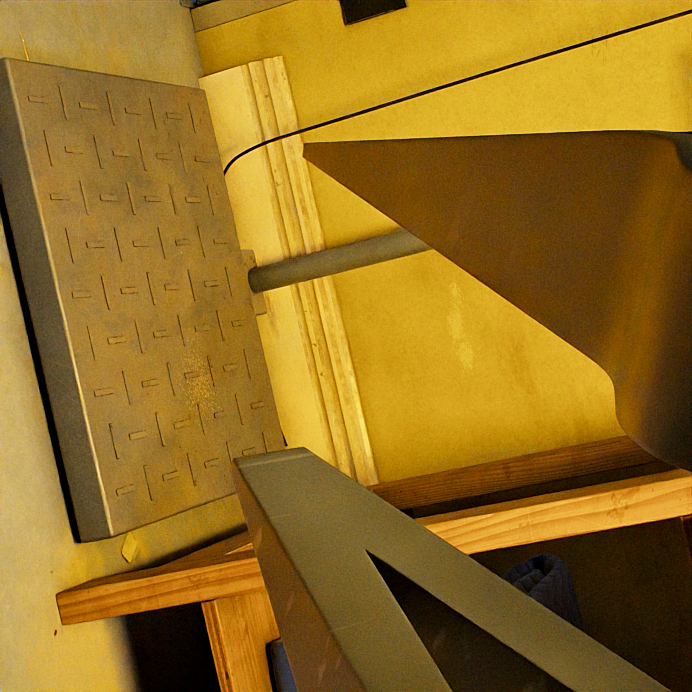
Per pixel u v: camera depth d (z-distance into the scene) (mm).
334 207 2584
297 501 187
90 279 2064
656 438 115
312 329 2586
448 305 2529
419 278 2543
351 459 2584
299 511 185
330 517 186
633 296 125
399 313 2558
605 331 130
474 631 178
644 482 1717
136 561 2145
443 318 2533
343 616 173
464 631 179
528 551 2511
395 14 2527
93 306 2057
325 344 2586
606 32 2414
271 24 2601
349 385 2585
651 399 116
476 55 2486
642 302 120
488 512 1770
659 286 115
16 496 1930
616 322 128
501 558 2527
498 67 2475
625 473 2449
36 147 2012
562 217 135
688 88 2378
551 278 136
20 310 2020
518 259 140
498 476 2379
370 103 2551
